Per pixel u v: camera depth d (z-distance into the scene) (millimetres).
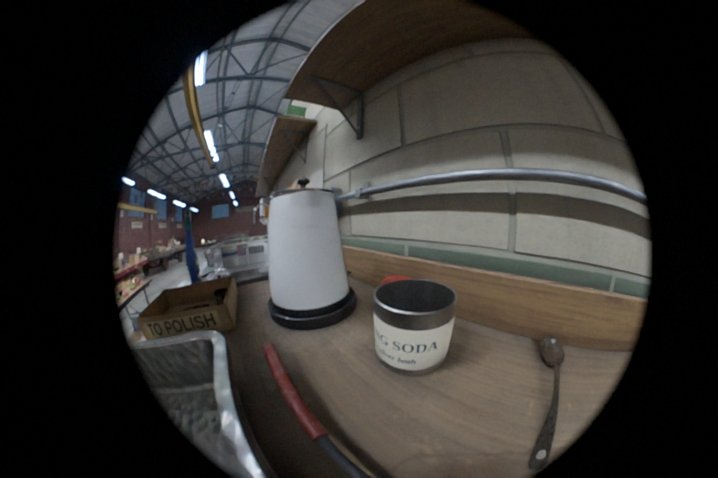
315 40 1619
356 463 50
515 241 194
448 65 171
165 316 85
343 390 130
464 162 228
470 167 223
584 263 111
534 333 158
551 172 114
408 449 64
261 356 155
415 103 258
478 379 127
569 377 64
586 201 95
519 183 172
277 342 190
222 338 94
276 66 2323
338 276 273
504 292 196
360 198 398
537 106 101
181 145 2535
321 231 243
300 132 641
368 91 344
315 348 191
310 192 213
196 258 330
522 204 176
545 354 118
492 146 187
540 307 154
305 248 227
